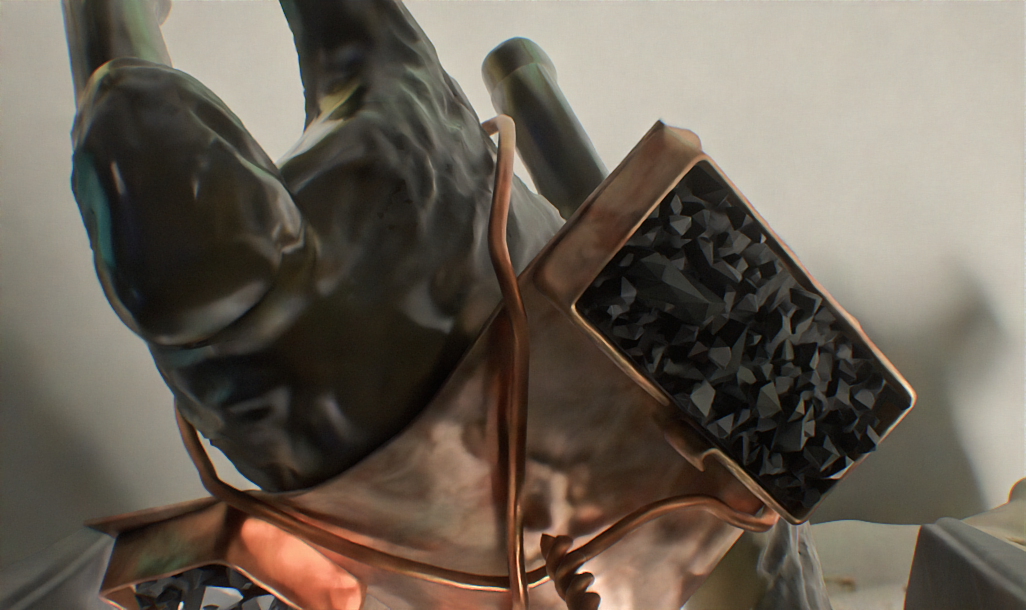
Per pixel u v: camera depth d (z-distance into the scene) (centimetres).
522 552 13.4
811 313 13.4
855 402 14.2
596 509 13.8
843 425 14.1
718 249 12.9
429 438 12.7
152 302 11.3
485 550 13.6
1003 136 24.5
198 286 11.2
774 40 24.6
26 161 24.6
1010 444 24.4
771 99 24.6
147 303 11.3
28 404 24.5
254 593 13.9
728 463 13.7
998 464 24.4
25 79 24.7
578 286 12.2
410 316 12.4
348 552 13.4
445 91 13.8
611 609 14.4
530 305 12.6
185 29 24.7
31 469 24.5
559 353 13.0
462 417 12.8
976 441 24.4
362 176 12.6
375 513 13.2
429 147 13.0
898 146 24.5
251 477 13.5
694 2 24.6
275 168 11.9
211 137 11.6
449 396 12.6
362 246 12.4
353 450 12.8
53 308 24.5
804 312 13.4
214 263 11.2
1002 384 24.4
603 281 12.4
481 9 24.7
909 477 24.4
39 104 24.6
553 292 12.3
